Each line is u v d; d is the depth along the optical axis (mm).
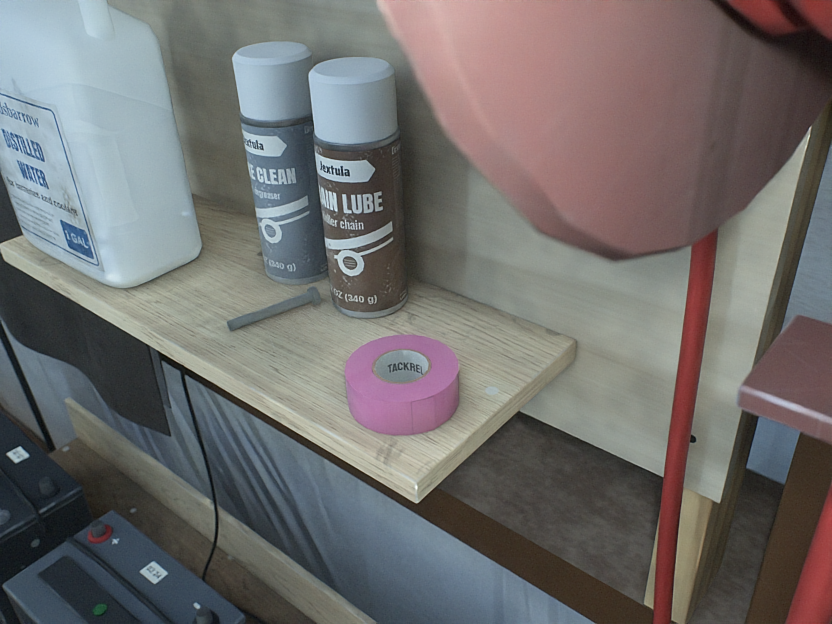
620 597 742
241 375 585
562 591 798
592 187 170
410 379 566
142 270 697
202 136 830
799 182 454
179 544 1353
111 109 626
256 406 579
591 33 148
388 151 579
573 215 167
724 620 710
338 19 628
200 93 798
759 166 265
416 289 685
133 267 690
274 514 1695
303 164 643
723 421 556
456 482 870
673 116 192
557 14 136
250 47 629
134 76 632
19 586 1054
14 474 1241
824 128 501
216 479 1791
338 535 1531
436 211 651
